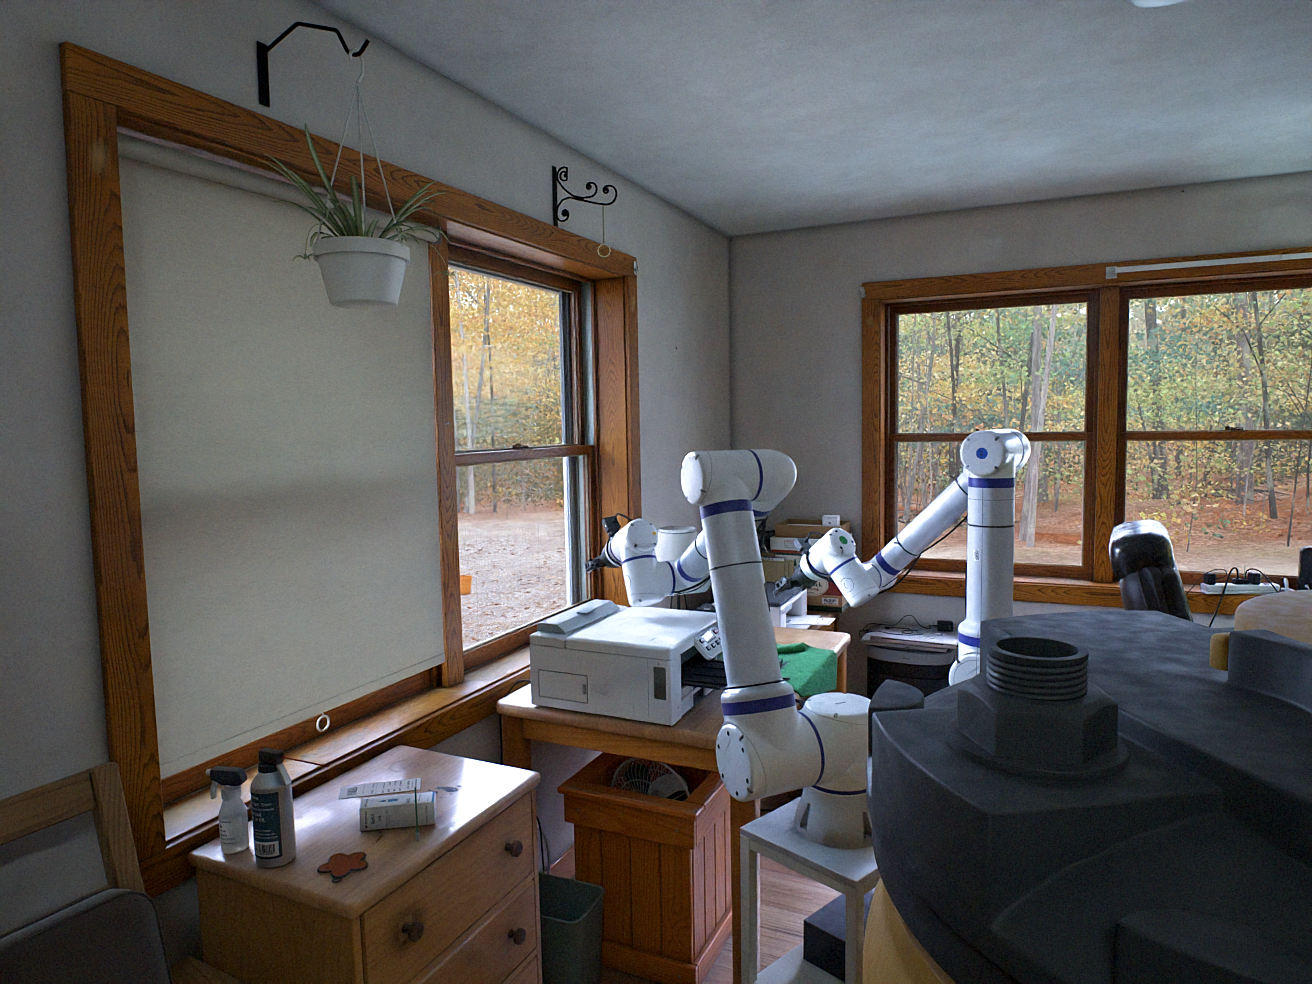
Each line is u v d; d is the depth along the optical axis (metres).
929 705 1.054
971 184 3.163
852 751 1.739
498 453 2.554
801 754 1.689
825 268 3.820
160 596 1.516
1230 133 2.605
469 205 2.162
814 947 1.909
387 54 1.905
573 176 2.675
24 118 1.220
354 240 1.434
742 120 2.446
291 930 1.356
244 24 1.560
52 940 1.101
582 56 1.994
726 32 1.884
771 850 1.780
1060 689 0.727
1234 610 3.223
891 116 2.431
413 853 1.437
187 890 1.485
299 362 1.796
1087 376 3.546
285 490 1.768
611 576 3.124
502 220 2.296
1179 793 0.668
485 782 1.721
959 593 3.666
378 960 1.342
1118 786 0.683
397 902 1.382
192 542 1.573
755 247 3.954
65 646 1.290
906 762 0.760
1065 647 0.778
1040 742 0.716
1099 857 0.657
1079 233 3.364
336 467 1.897
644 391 3.184
